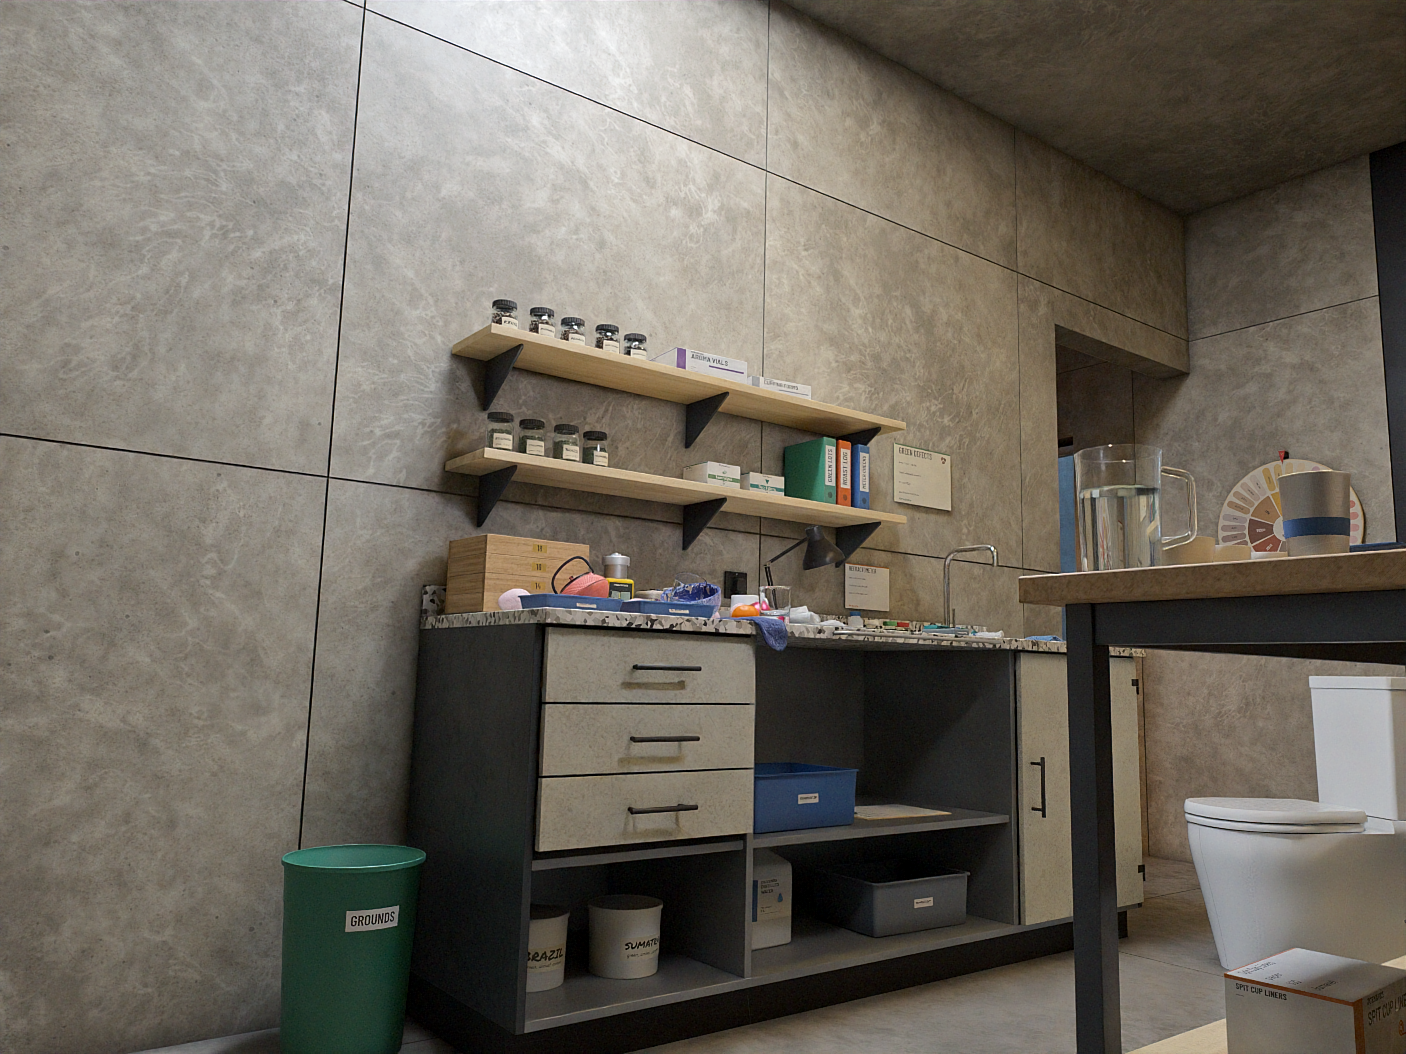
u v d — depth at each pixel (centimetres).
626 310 308.7
